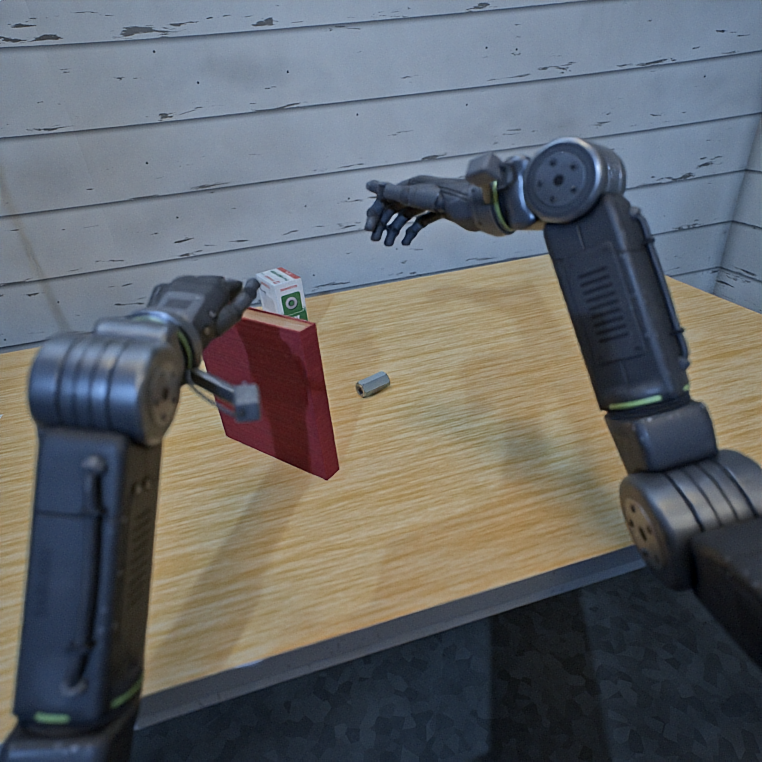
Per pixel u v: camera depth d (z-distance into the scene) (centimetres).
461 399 77.9
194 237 117.7
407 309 108.8
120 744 32.6
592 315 42.8
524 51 116.2
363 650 50.5
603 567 53.0
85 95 100.7
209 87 104.9
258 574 53.4
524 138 125.5
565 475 61.9
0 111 98.8
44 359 29.8
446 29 110.4
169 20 98.4
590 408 73.0
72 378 29.5
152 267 118.6
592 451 65.2
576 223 42.2
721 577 32.6
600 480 60.6
